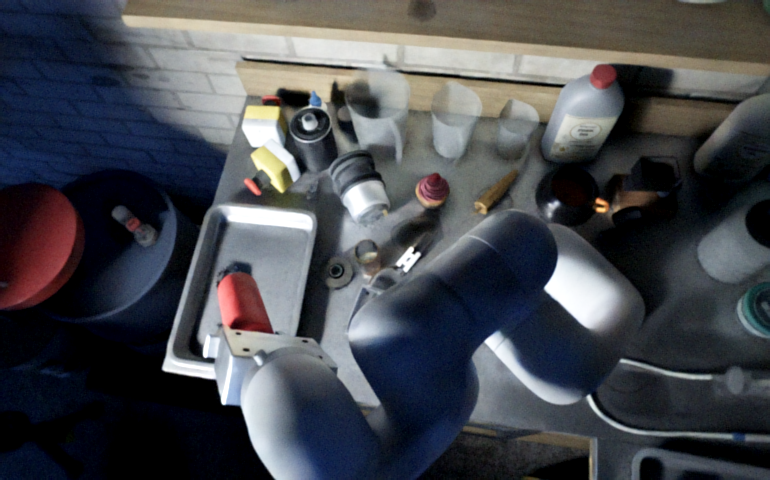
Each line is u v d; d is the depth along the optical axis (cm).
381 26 66.3
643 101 98.5
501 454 163.8
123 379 169.5
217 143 145.2
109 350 176.9
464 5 66.9
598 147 98.8
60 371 173.6
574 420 85.1
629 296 61.8
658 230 97.5
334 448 34.3
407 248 99.1
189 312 94.6
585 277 64.1
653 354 88.5
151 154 157.4
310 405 34.2
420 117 110.9
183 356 91.9
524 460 162.7
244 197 105.6
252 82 111.5
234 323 60.3
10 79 131.2
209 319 95.4
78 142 157.6
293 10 68.3
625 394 86.2
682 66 62.9
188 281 94.7
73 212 103.4
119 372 168.6
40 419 176.5
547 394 48.2
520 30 64.7
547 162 104.7
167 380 178.4
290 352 41.9
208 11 69.2
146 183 127.7
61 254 99.4
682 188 100.6
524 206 101.1
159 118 137.3
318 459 33.9
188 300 94.2
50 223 101.9
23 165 179.3
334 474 34.8
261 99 115.3
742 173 92.3
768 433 82.4
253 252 100.2
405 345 37.5
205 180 167.9
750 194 99.3
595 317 60.6
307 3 68.7
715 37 62.5
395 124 110.5
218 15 68.8
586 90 86.8
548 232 43.5
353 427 35.4
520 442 164.9
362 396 88.7
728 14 63.8
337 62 107.0
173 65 115.6
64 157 168.8
